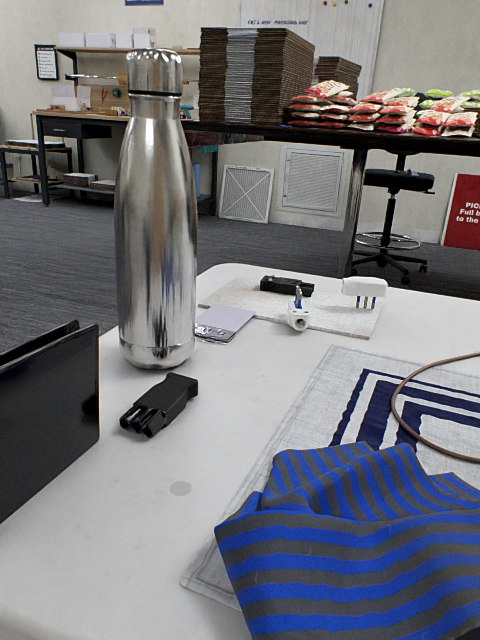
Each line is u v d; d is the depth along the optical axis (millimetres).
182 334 444
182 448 353
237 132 1791
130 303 425
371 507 291
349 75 2746
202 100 1888
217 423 384
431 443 367
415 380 463
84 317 2430
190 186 406
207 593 247
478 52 3813
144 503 302
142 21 4604
